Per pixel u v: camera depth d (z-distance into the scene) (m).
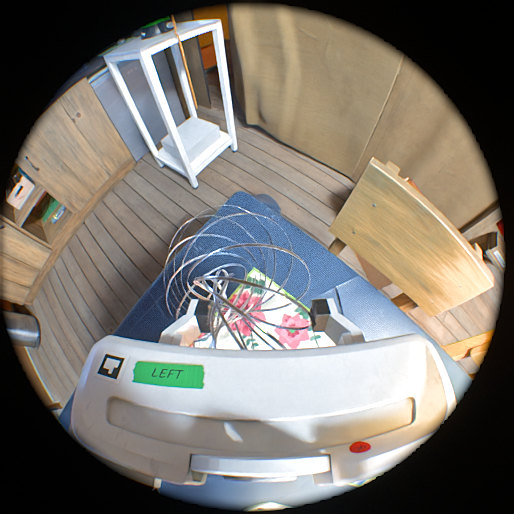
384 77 0.604
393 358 0.089
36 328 1.043
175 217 1.303
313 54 0.738
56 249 1.218
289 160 1.406
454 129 0.526
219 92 1.748
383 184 0.339
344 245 0.566
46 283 1.207
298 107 1.091
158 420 0.072
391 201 0.350
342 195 1.306
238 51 0.835
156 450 0.057
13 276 0.876
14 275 0.883
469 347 0.425
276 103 1.117
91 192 1.237
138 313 0.363
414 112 0.640
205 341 0.347
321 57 0.730
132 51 0.463
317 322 0.138
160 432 0.067
